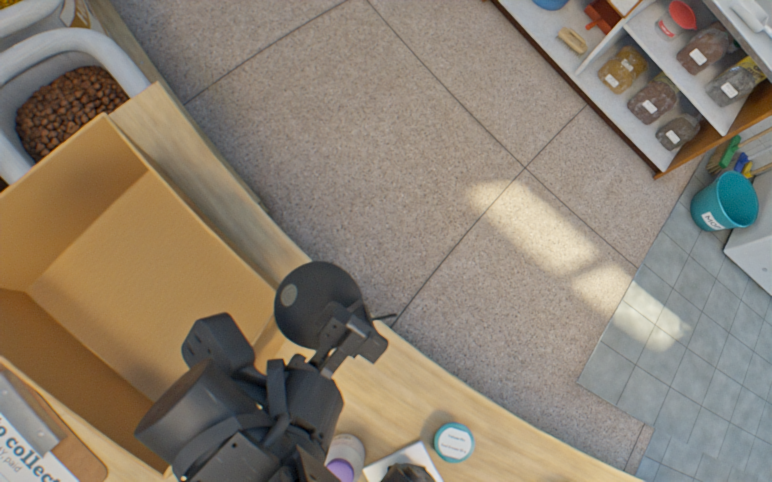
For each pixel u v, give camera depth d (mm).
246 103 760
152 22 516
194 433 89
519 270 1361
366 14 1132
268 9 839
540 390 1258
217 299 264
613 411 1426
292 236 812
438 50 1340
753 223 2105
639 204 1874
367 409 371
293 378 185
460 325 1139
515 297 1316
